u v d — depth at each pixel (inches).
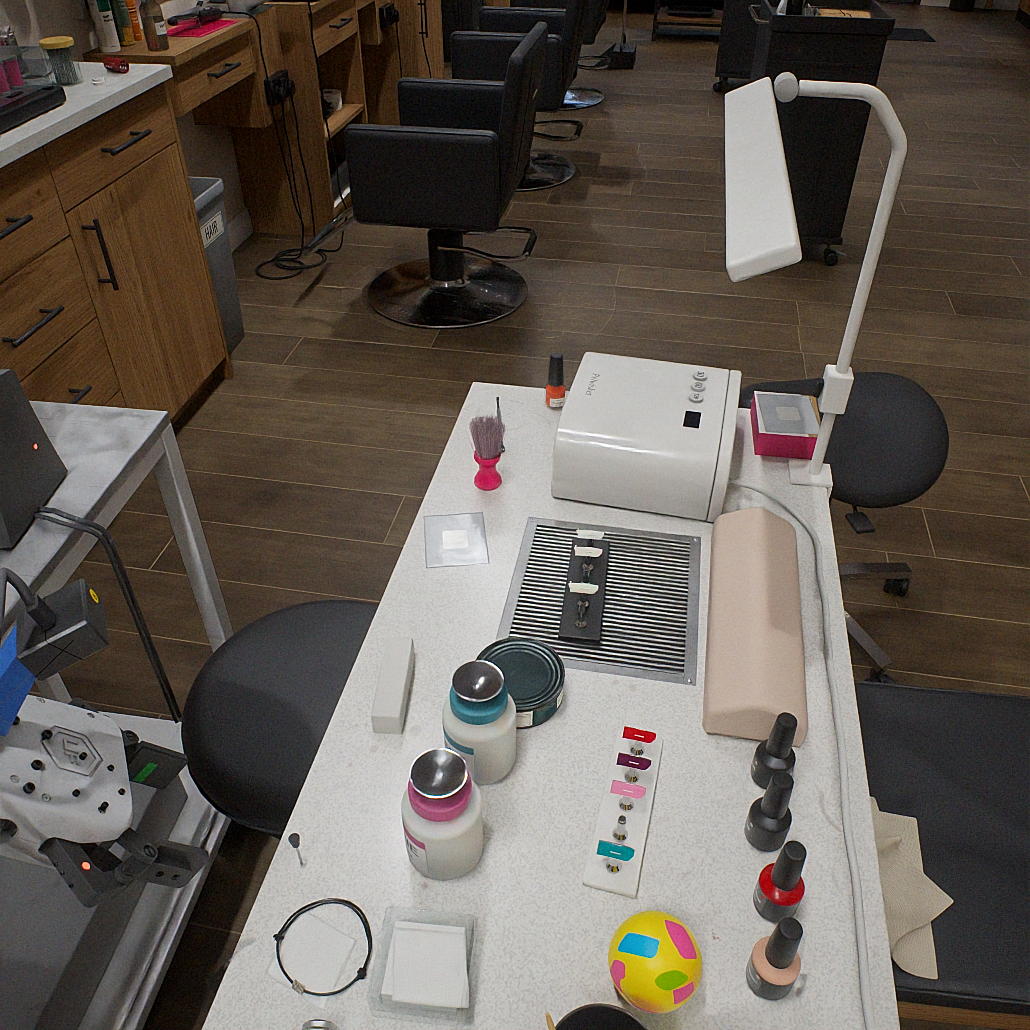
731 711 30.17
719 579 35.24
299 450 96.12
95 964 44.29
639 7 292.78
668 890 26.86
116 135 79.83
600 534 37.65
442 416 101.23
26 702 21.58
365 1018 24.03
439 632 35.11
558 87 144.03
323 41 126.94
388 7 160.67
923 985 35.78
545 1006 24.28
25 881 45.01
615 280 128.97
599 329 117.32
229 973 24.94
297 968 25.03
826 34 112.91
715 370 43.29
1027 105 203.10
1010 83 218.67
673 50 243.58
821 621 35.52
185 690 70.63
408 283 125.24
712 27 267.99
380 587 79.72
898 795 42.44
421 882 27.08
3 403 33.26
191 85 102.19
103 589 79.52
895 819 41.41
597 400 41.12
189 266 95.05
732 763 30.37
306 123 130.47
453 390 105.56
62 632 18.62
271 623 47.25
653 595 36.78
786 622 33.08
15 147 66.64
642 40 253.42
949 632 75.32
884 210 34.30
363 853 27.82
